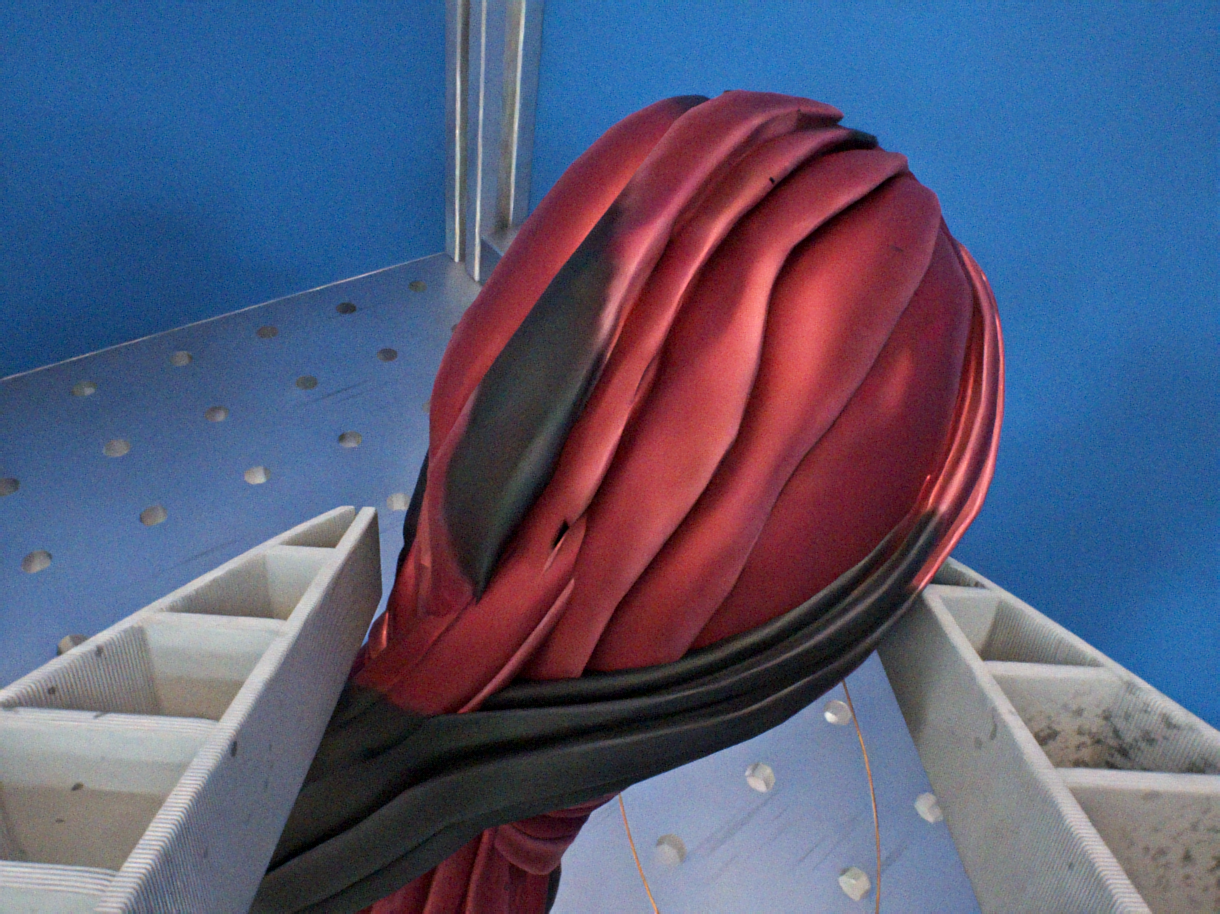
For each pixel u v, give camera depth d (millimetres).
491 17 444
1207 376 274
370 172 504
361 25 444
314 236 507
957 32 295
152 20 381
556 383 82
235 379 467
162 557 382
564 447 83
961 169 313
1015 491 348
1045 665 85
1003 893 74
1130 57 257
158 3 379
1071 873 64
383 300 534
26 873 55
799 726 368
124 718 70
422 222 552
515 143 508
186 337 485
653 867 318
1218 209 254
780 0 345
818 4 332
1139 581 320
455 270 568
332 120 467
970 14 289
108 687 80
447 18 468
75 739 69
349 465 435
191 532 393
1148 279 277
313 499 417
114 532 388
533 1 454
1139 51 254
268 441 439
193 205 448
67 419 430
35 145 383
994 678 84
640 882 314
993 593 99
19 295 421
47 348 447
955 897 326
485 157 500
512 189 530
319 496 419
